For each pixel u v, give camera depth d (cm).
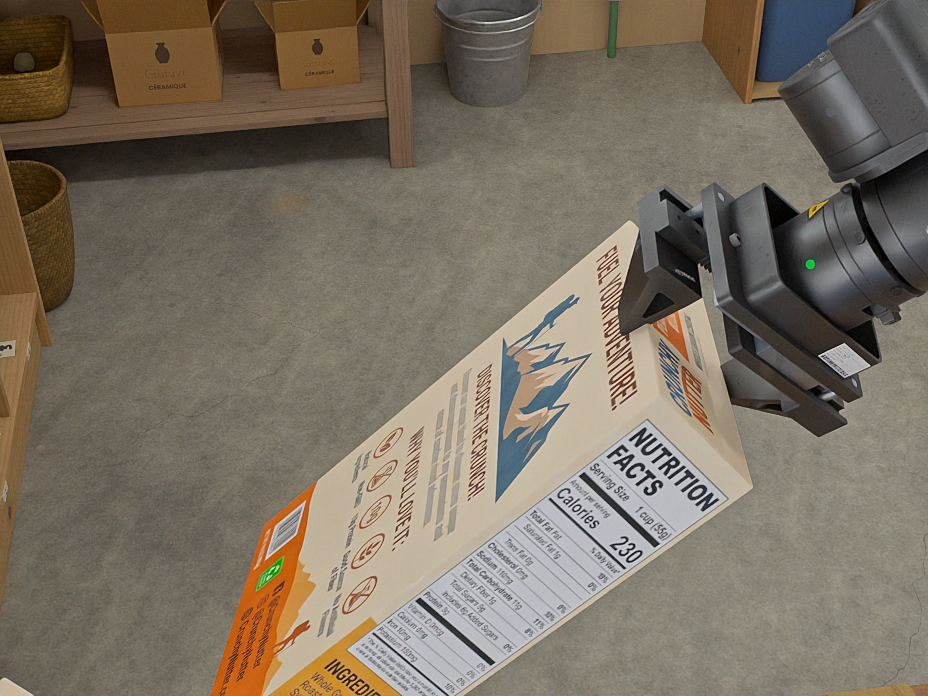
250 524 240.0
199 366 276.0
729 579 227.8
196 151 346.3
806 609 222.3
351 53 334.8
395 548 66.3
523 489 60.1
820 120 56.2
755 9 345.3
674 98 364.7
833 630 218.7
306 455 254.1
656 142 345.9
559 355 68.2
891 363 272.9
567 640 218.0
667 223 60.3
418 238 312.4
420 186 330.7
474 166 337.9
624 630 219.4
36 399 268.6
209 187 332.1
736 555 232.1
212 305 292.8
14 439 240.1
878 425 258.1
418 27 376.9
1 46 346.4
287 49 331.0
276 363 276.4
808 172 332.8
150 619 223.0
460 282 298.1
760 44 358.8
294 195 328.4
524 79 363.4
